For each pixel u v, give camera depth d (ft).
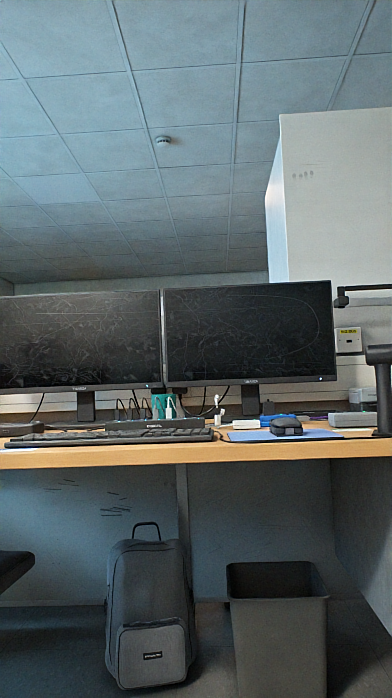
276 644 4.148
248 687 4.156
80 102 9.696
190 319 5.141
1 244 18.616
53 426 4.924
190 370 5.105
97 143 11.327
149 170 12.841
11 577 3.639
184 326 5.139
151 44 8.147
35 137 10.932
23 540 5.763
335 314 5.764
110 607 4.709
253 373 5.071
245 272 24.720
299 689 4.137
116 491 5.749
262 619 4.155
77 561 5.716
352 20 7.793
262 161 12.586
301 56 8.602
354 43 8.311
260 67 8.852
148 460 3.076
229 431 4.020
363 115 6.181
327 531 5.602
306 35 8.087
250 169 13.024
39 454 3.112
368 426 3.883
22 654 5.276
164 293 5.174
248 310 5.118
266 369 5.067
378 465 3.698
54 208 15.211
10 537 5.772
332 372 5.032
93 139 11.140
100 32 7.825
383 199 6.096
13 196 14.160
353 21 7.816
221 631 5.593
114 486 5.754
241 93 9.617
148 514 5.713
